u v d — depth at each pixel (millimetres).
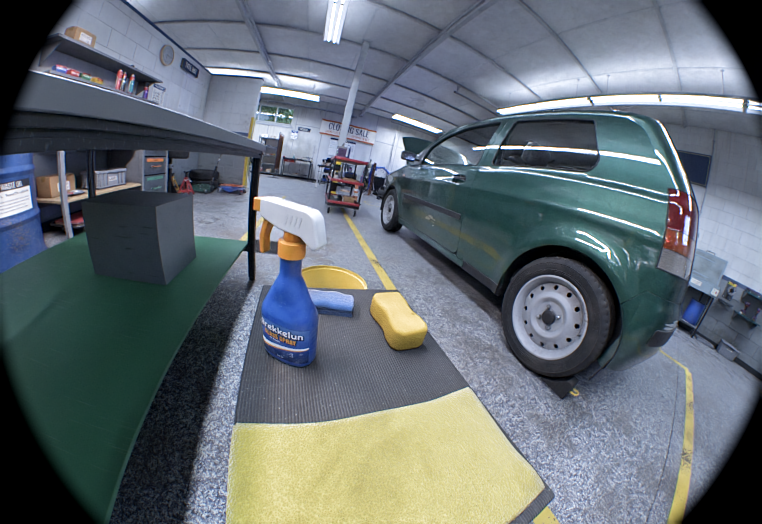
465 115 6598
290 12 2520
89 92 74
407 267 1874
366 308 454
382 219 3109
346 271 951
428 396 270
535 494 126
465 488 142
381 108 8067
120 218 408
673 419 432
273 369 253
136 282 483
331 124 8666
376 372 297
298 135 8449
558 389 722
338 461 158
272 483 118
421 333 349
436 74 4297
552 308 842
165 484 194
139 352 301
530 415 623
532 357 859
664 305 405
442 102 6014
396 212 2692
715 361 826
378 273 1626
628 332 498
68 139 72
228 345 668
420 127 9733
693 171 1619
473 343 1040
